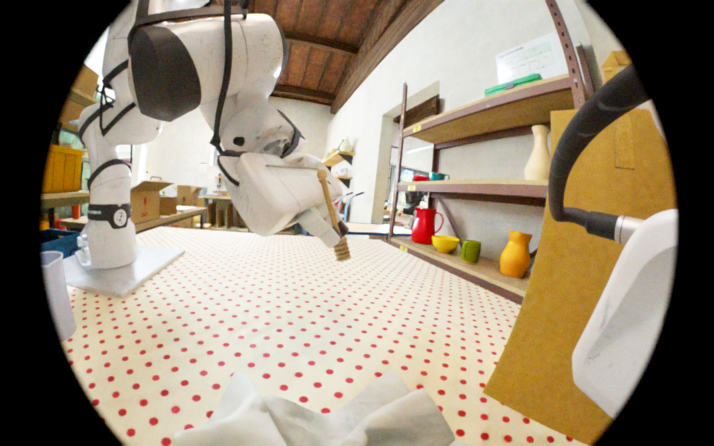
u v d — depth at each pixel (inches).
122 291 8.41
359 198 108.65
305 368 8.27
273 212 6.10
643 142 2.36
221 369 6.82
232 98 7.92
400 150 48.96
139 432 2.34
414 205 151.82
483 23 33.31
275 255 25.30
